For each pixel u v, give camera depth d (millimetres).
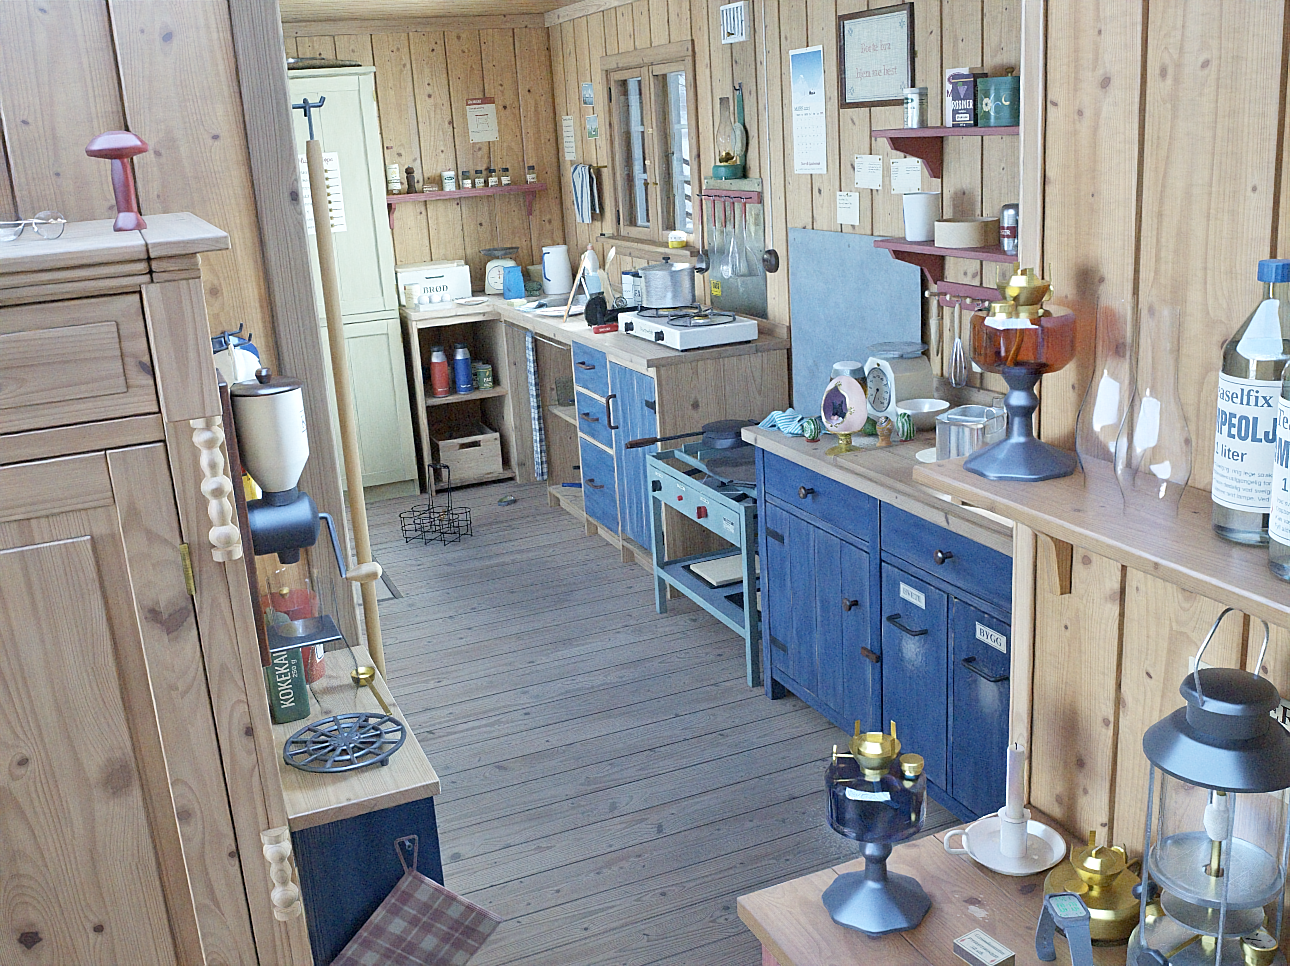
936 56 3460
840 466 3079
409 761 1682
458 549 5231
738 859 2923
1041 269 1475
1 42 1697
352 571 1621
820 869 2863
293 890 1553
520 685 3916
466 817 3179
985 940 1375
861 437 3331
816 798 3161
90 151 1426
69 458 1347
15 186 1747
